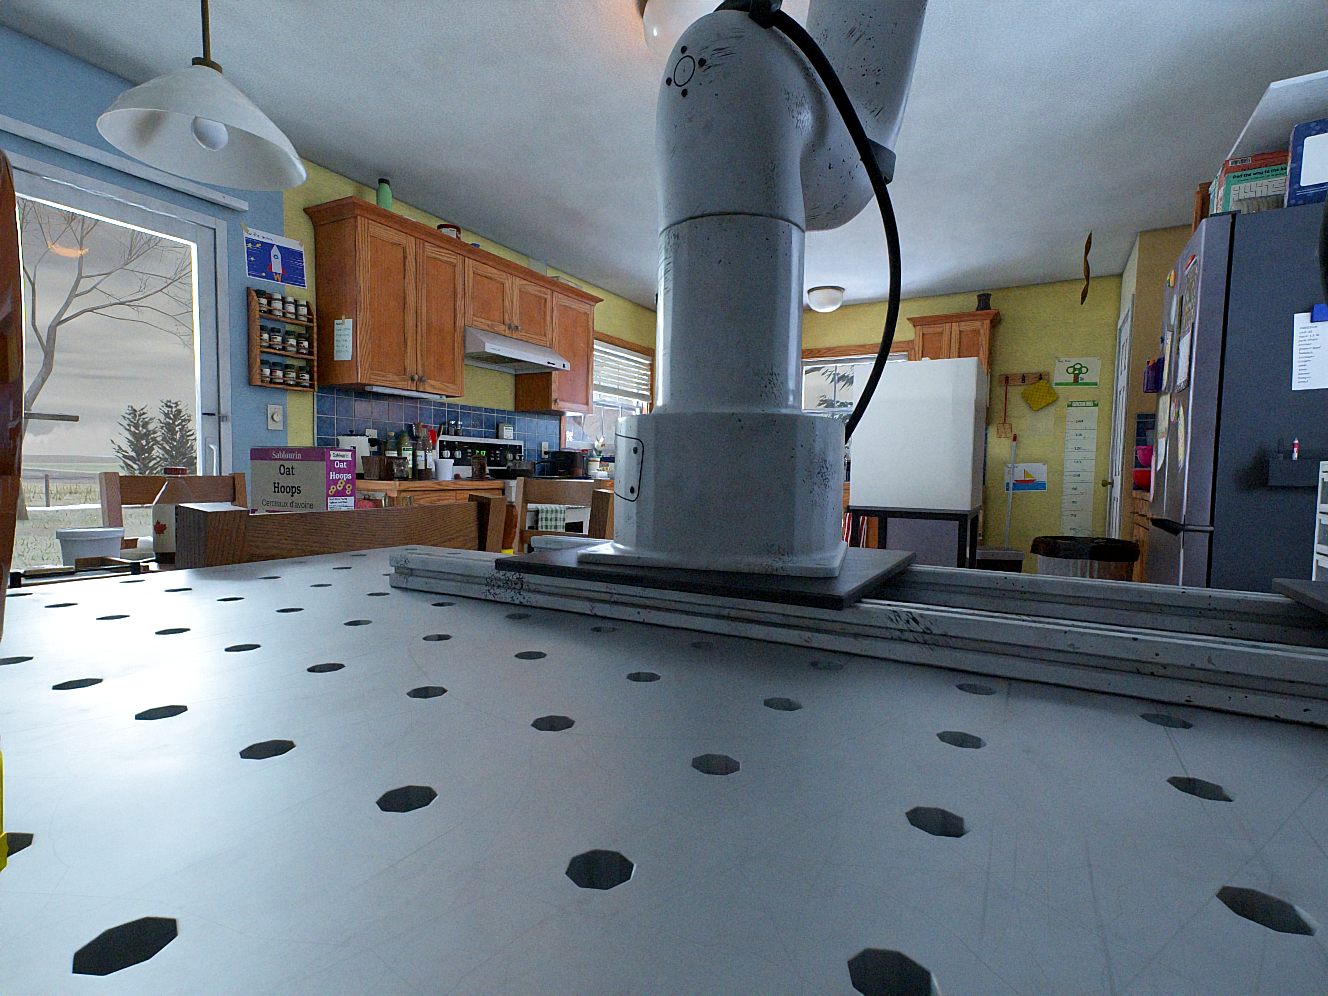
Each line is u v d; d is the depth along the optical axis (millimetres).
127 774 161
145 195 2719
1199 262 2182
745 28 331
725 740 185
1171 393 2544
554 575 328
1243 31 2267
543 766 167
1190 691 220
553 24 2241
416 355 3482
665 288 355
